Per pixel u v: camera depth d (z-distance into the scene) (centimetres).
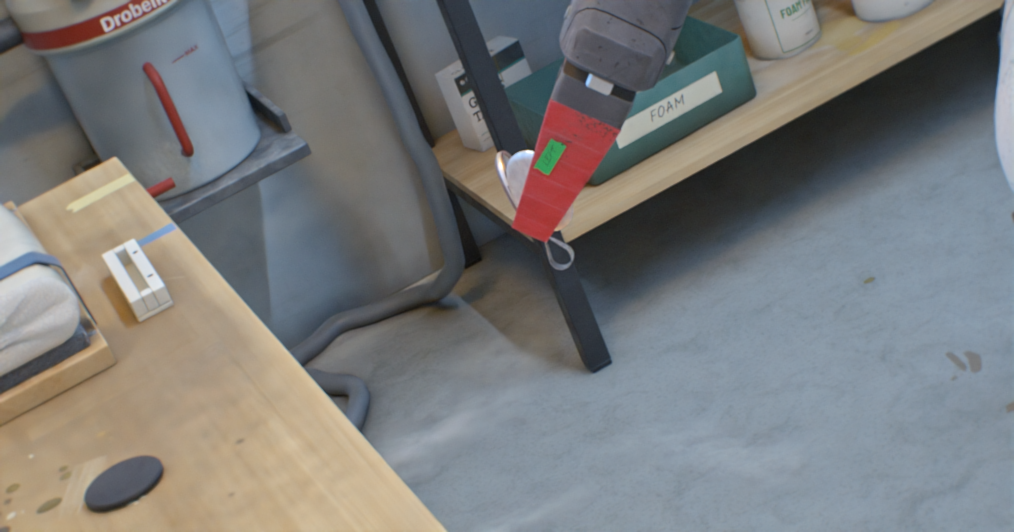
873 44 342.9
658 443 310.1
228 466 146.9
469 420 334.9
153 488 148.1
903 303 318.2
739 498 291.3
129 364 166.3
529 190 94.1
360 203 375.6
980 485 274.5
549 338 347.9
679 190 376.1
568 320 330.9
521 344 349.6
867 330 315.5
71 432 159.9
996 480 274.2
